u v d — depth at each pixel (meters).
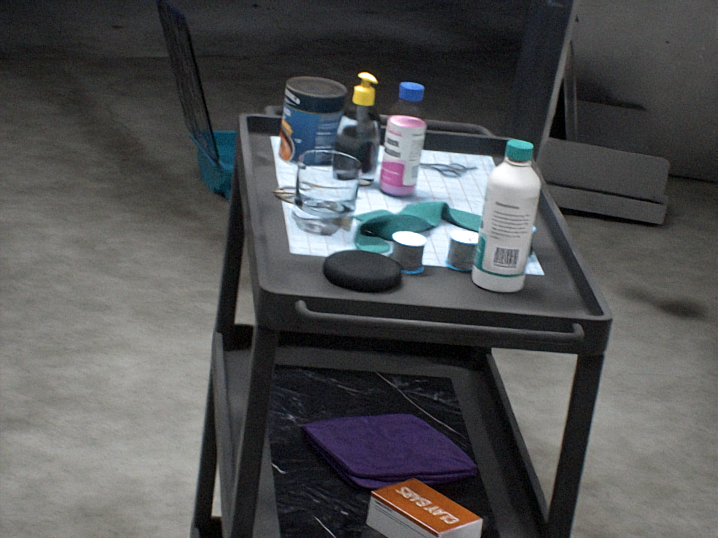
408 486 2.817
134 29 6.666
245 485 2.641
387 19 7.190
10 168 5.324
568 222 5.491
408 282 2.700
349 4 7.314
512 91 6.201
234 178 3.171
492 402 3.223
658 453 4.256
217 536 3.434
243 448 2.622
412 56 6.794
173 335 4.489
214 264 4.897
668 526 3.963
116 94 6.011
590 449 4.232
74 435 3.995
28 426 4.006
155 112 5.903
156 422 4.092
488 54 6.937
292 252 2.743
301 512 2.817
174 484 3.864
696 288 5.161
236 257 3.218
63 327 4.454
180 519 3.745
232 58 6.505
